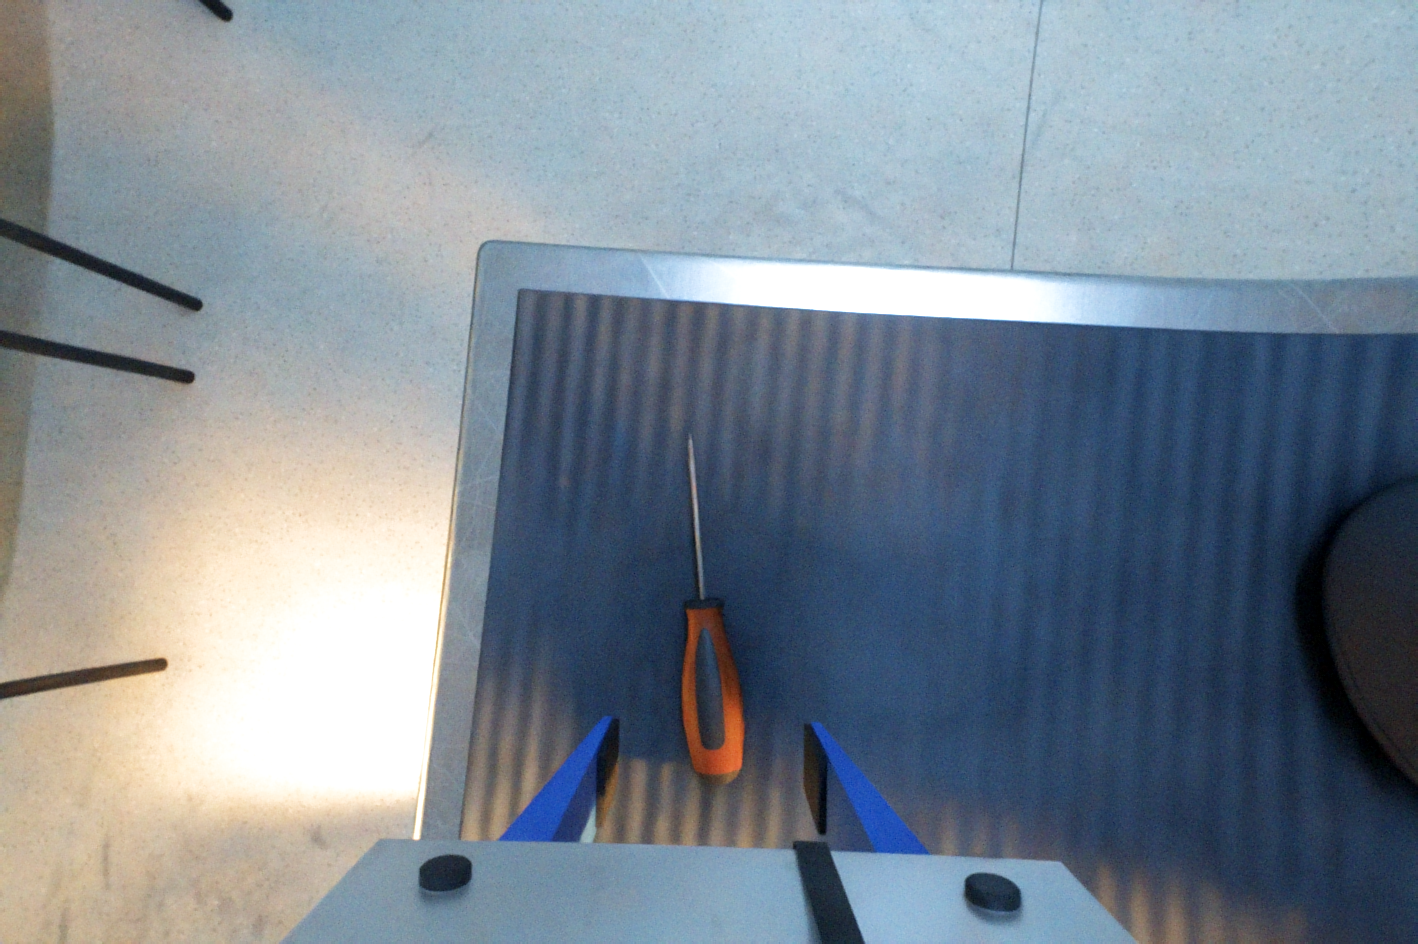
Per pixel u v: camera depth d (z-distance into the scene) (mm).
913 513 357
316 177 1277
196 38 1305
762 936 88
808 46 1205
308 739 1238
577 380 376
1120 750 345
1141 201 1146
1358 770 336
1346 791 336
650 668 367
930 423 358
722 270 376
